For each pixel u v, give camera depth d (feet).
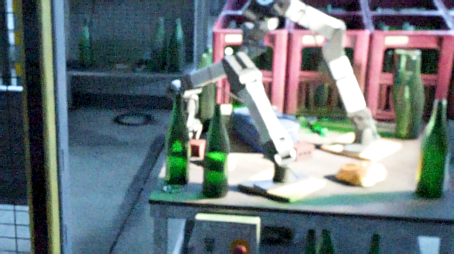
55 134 5.430
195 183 10.070
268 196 9.655
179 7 19.222
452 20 12.097
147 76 18.478
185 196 9.717
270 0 10.614
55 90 5.329
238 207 9.458
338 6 14.107
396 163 10.491
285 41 11.946
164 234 9.821
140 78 19.982
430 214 9.108
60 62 5.346
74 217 14.578
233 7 14.457
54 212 5.494
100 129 18.926
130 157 17.225
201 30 17.861
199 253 9.530
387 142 11.024
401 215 9.101
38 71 5.140
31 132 5.286
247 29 10.845
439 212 9.150
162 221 9.771
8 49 20.261
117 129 18.893
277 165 9.745
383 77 11.803
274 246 11.745
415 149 10.920
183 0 19.150
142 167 16.688
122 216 14.563
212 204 9.515
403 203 9.386
